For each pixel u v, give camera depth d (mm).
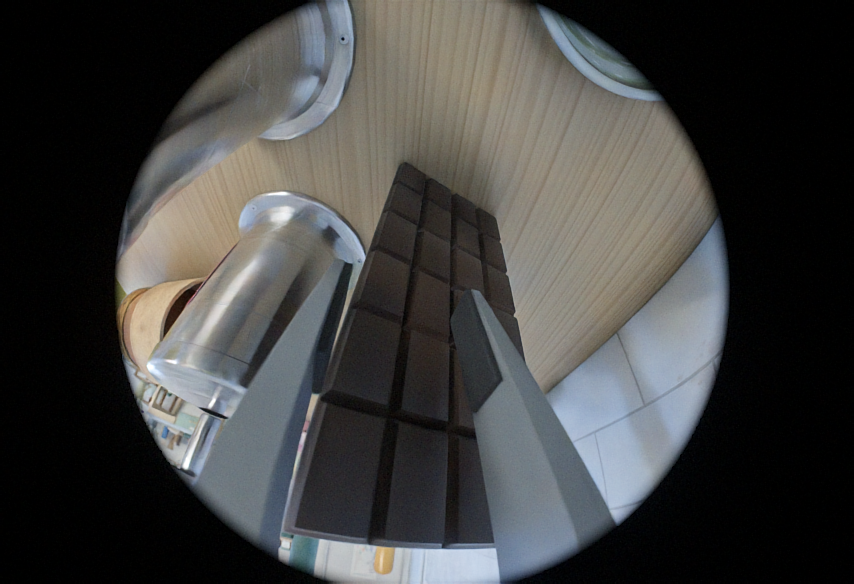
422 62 112
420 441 61
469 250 126
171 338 105
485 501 60
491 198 160
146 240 211
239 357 108
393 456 57
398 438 59
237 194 172
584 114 120
